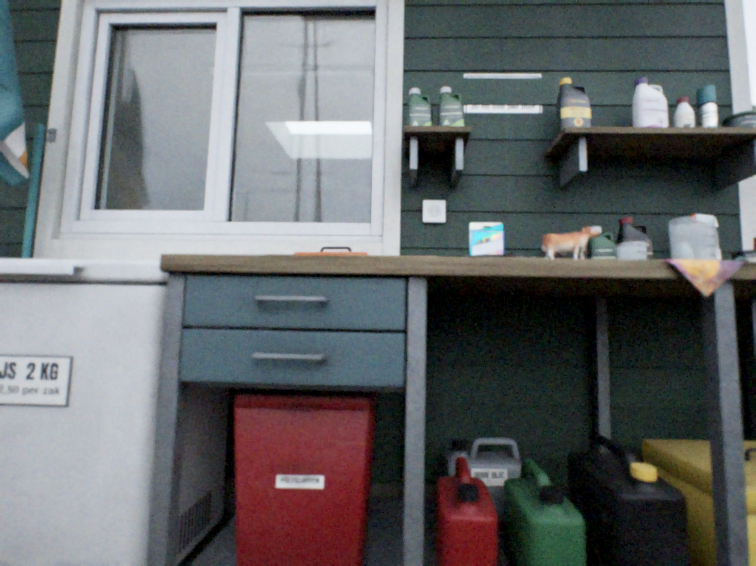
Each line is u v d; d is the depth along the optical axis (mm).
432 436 1343
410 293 819
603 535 867
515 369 1359
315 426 879
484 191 1423
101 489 880
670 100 1432
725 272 768
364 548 970
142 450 889
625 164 1415
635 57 1454
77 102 1537
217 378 809
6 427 901
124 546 866
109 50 1598
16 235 1464
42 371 907
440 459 1336
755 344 1285
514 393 1349
